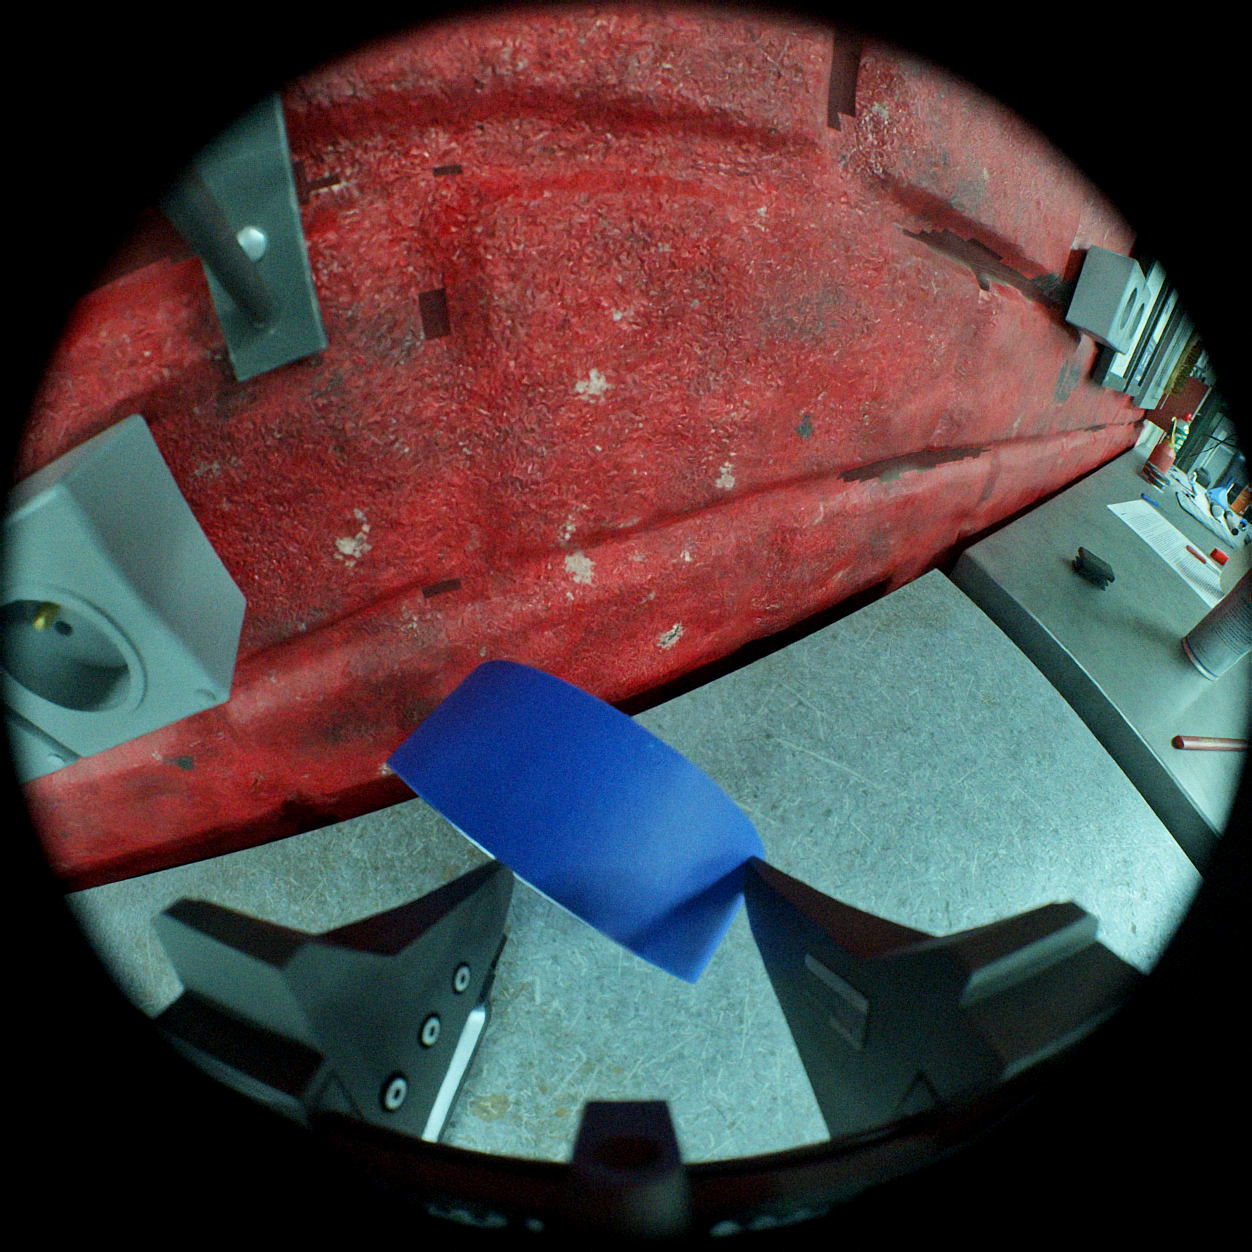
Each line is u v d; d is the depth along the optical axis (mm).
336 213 65
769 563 254
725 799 100
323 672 156
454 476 137
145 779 127
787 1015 67
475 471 139
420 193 75
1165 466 647
